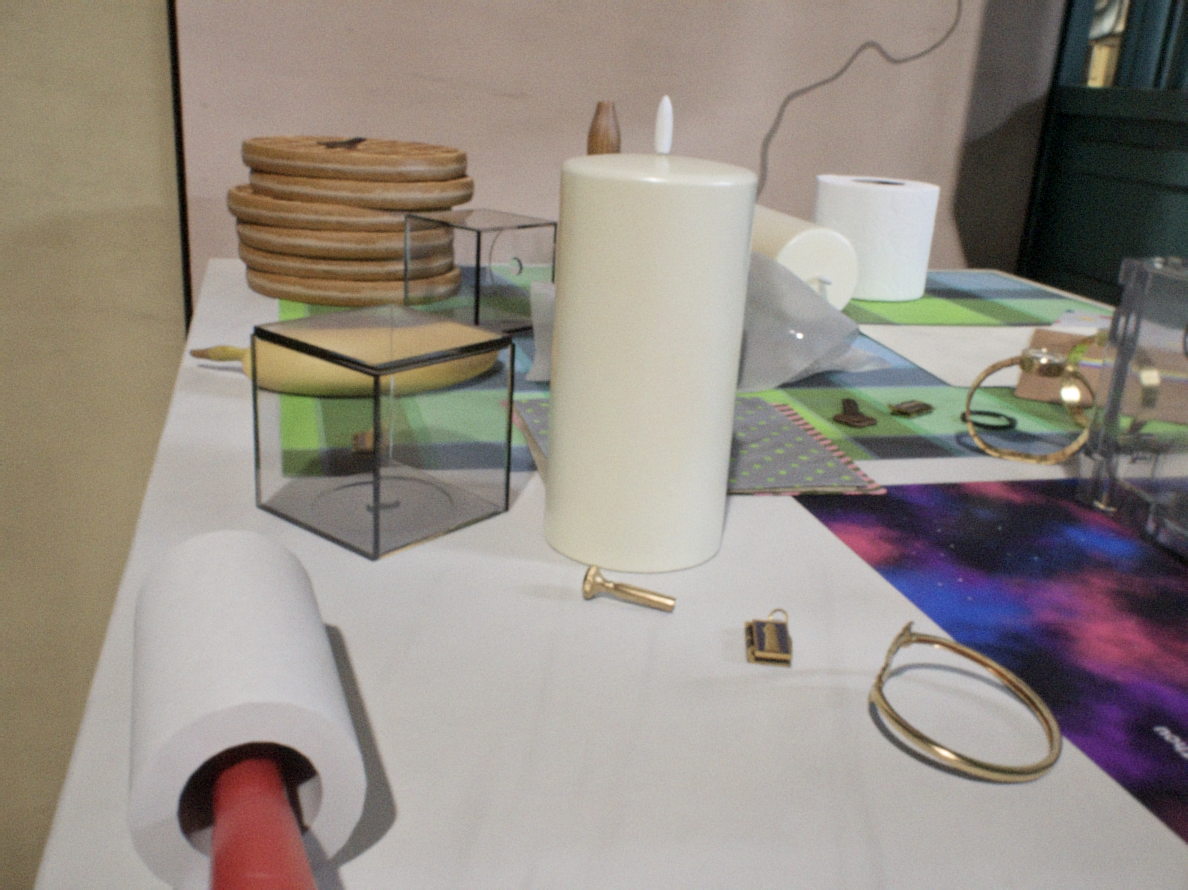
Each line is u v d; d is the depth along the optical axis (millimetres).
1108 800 334
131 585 424
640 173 414
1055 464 623
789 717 365
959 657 409
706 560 473
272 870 231
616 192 416
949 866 301
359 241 869
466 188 924
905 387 755
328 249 868
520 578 449
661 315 426
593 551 460
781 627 413
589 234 427
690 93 1191
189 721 258
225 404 637
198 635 291
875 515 534
